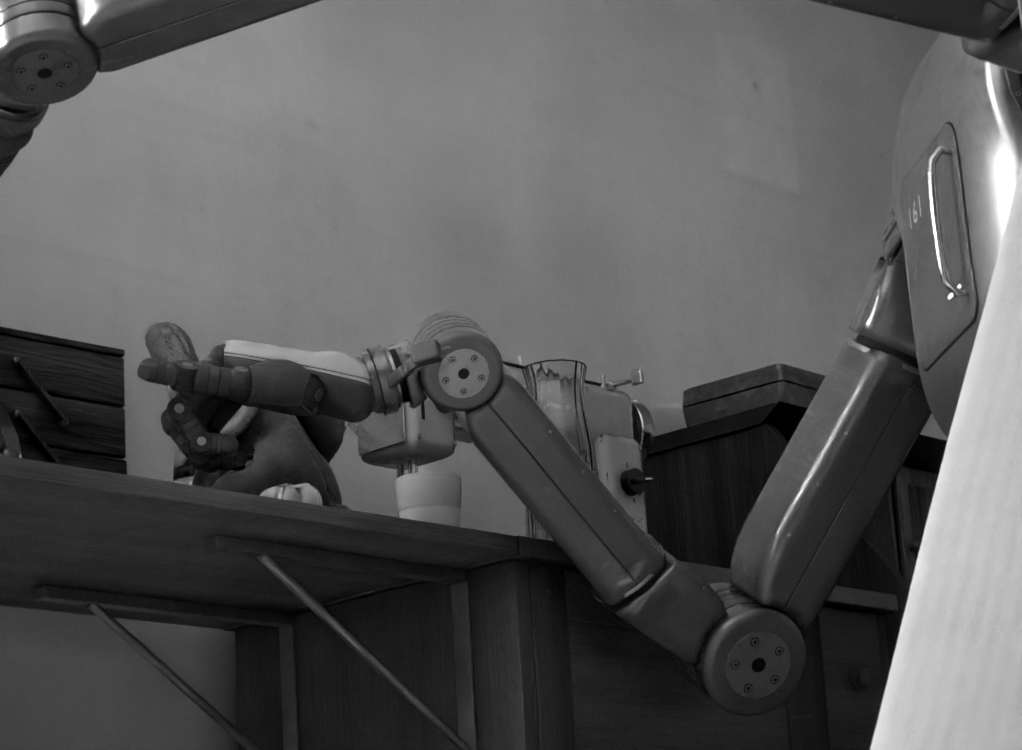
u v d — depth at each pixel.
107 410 2.391
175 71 2.896
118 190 2.791
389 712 2.532
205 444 2.267
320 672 2.614
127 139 2.818
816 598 2.483
